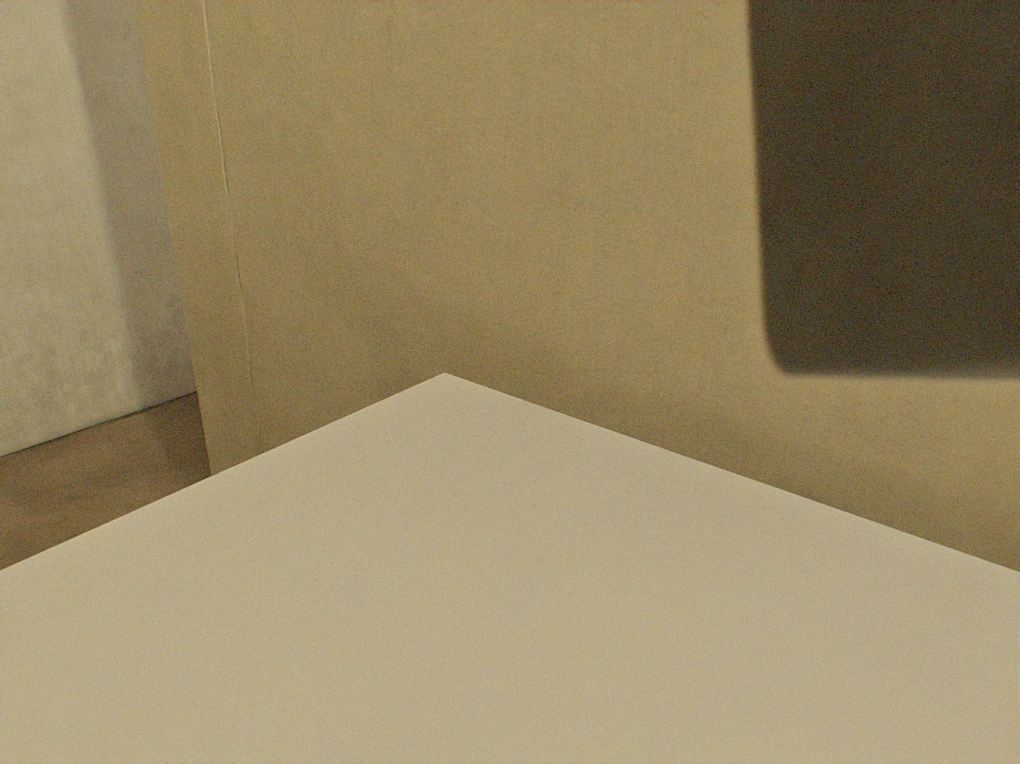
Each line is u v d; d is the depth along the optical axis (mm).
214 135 1346
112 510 2122
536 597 590
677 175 809
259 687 498
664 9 761
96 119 2303
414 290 1135
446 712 483
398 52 1006
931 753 464
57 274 2337
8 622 545
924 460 737
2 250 2197
